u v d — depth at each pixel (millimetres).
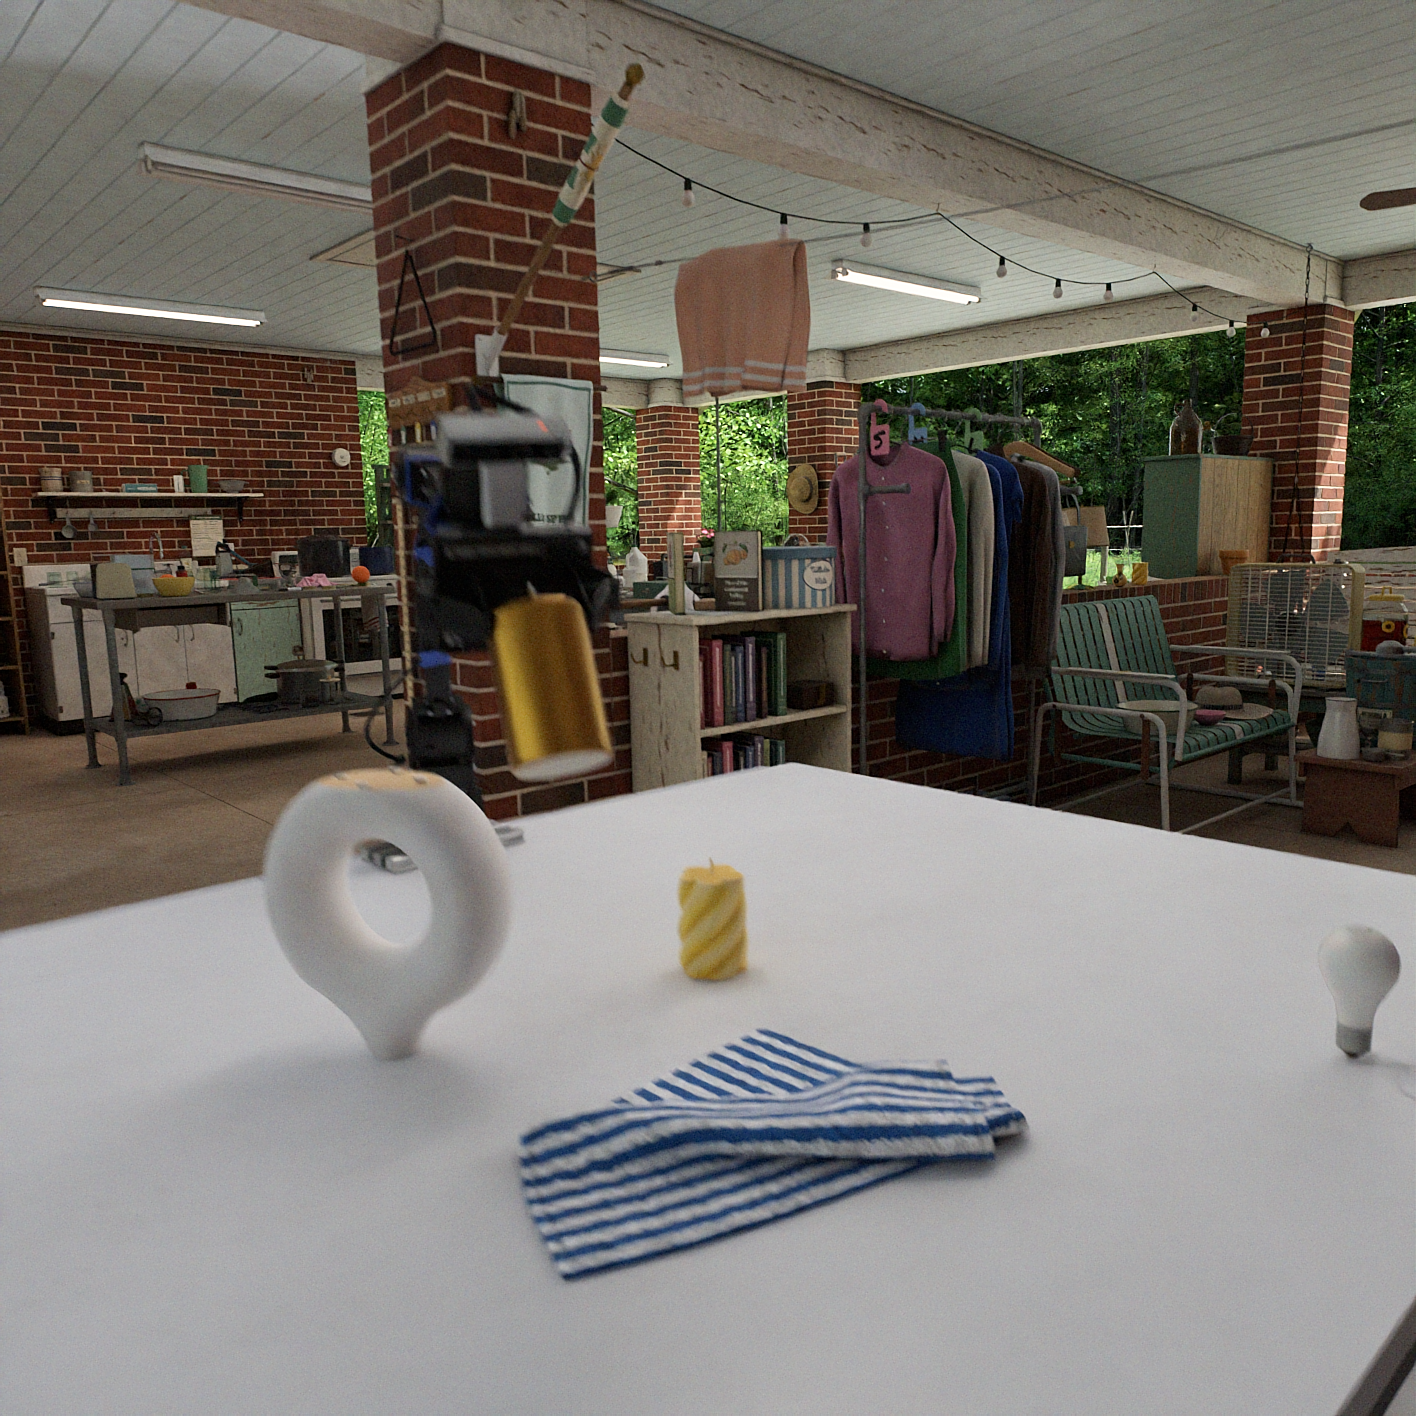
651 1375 598
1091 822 1684
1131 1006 1041
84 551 7452
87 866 4137
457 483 824
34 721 7354
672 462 10386
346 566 7885
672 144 4088
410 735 1505
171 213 4801
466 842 906
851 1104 807
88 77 3388
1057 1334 622
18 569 7210
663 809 1822
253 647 7650
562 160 2878
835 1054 959
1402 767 3913
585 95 2901
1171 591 5256
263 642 7691
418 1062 961
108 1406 585
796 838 1633
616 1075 930
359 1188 777
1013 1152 803
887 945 1206
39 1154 829
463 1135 842
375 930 1288
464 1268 689
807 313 2552
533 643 731
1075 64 3457
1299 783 5005
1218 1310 638
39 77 3380
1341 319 6257
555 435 789
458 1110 879
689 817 1767
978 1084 893
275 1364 612
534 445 787
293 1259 701
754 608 3091
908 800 1845
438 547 772
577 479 866
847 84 3516
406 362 2954
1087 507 5520
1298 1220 718
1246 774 5205
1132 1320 631
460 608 750
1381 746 4066
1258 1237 702
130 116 3704
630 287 6446
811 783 1984
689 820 1748
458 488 826
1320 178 4673
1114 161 4393
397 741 6547
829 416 8859
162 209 4741
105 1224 742
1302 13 3143
